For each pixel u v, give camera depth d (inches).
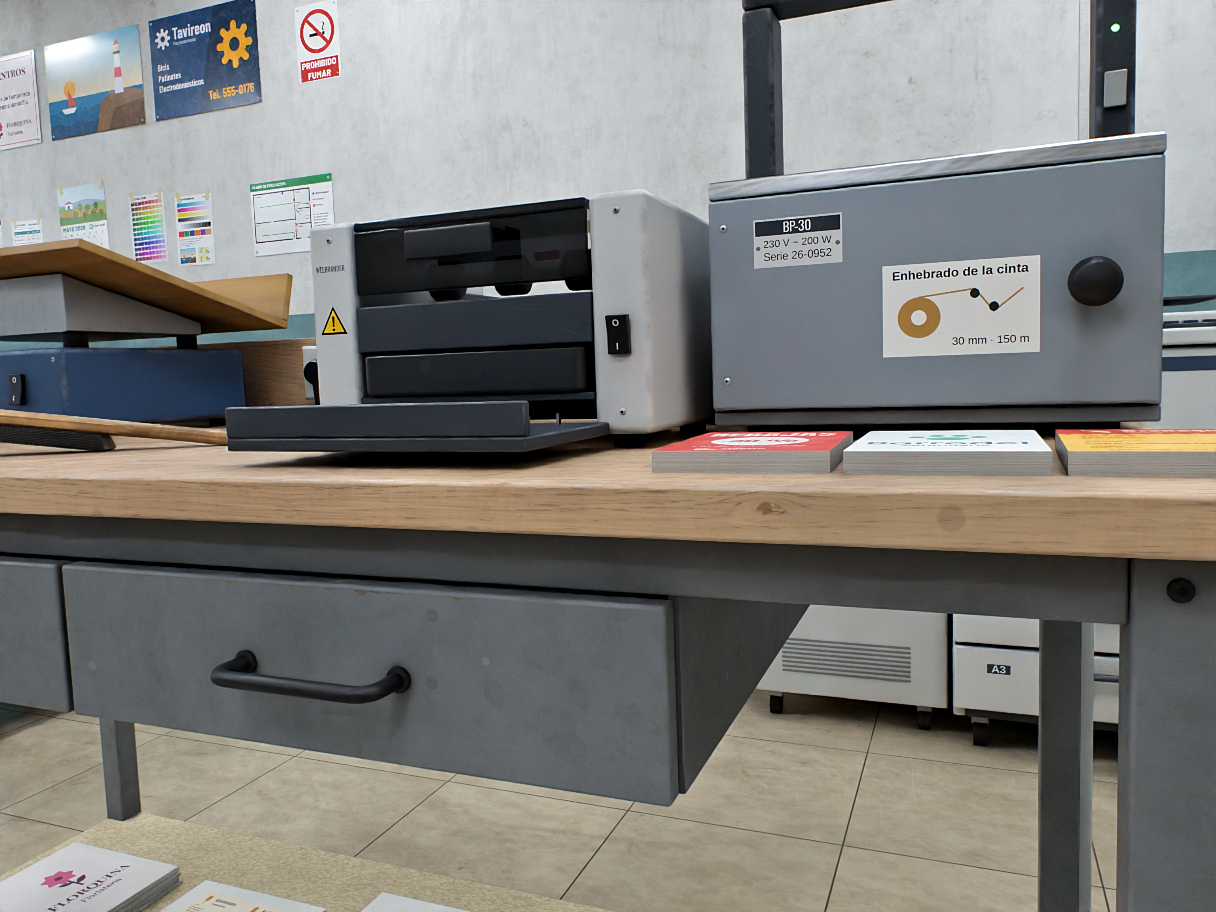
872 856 67.78
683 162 120.30
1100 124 29.75
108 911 49.91
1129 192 24.80
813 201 27.99
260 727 25.06
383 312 30.69
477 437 23.23
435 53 132.79
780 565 19.62
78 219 163.09
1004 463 18.58
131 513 24.97
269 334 149.17
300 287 145.91
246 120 146.93
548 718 21.57
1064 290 25.62
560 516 19.99
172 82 151.77
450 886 53.19
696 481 19.44
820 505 17.81
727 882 65.03
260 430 25.86
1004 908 60.82
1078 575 17.43
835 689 91.53
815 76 112.96
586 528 19.78
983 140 106.49
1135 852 17.32
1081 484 16.97
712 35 117.32
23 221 168.47
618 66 122.47
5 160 168.90
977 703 83.31
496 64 129.26
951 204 26.52
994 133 105.98
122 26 155.07
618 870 67.09
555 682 21.41
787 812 74.89
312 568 24.50
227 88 147.53
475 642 22.15
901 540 17.29
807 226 28.11
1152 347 24.93
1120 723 18.27
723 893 63.69
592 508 19.68
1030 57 103.87
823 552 19.25
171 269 155.92
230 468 26.22
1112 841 68.69
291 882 54.21
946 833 70.69
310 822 76.03
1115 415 25.84
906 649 88.53
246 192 148.27
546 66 126.40
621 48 122.08
